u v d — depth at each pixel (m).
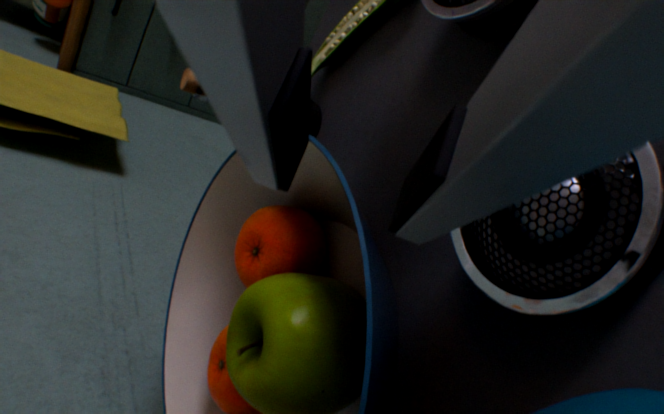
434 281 0.225
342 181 0.196
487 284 0.160
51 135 0.760
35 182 0.629
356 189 0.289
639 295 0.152
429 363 0.217
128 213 0.682
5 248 0.501
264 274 0.265
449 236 0.223
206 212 0.335
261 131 0.064
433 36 0.260
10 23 1.125
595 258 0.135
